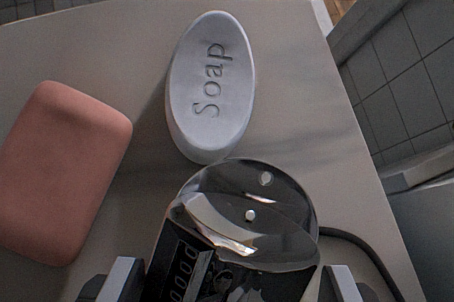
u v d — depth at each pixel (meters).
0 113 0.184
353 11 1.023
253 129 0.259
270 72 0.273
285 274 0.099
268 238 0.107
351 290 0.103
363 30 0.985
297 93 0.279
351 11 1.031
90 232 0.199
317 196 0.271
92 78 0.215
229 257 0.091
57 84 0.185
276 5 0.285
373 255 0.275
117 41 0.225
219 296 0.090
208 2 0.260
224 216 0.107
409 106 0.966
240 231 0.102
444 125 0.886
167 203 0.224
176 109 0.211
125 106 0.222
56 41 0.206
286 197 0.142
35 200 0.168
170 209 0.098
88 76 0.214
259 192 0.140
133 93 0.226
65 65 0.207
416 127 0.969
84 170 0.182
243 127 0.227
